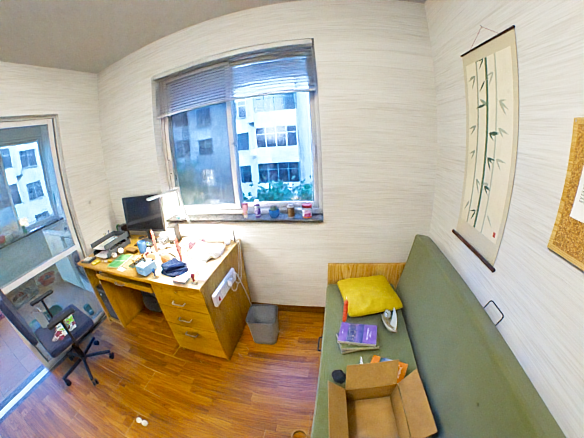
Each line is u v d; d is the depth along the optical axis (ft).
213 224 6.128
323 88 4.428
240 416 3.521
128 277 4.375
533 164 1.604
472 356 1.963
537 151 1.508
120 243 6.059
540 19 0.907
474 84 2.444
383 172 4.885
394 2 3.233
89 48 3.351
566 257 1.139
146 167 5.860
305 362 4.917
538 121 1.400
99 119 5.517
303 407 3.729
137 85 4.938
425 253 4.192
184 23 3.913
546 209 1.457
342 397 2.374
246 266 6.438
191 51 4.429
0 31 1.343
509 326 1.889
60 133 4.146
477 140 2.735
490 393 1.415
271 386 4.286
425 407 1.798
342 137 4.774
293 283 6.377
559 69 0.938
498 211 2.369
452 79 3.093
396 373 2.529
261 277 6.489
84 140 5.093
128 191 6.298
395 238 5.395
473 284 2.980
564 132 1.087
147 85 4.911
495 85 1.960
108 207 6.474
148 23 3.400
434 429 1.489
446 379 2.281
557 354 1.047
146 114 5.247
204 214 6.466
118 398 3.378
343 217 5.443
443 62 3.224
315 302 6.507
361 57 3.988
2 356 3.107
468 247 3.154
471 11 1.849
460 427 1.566
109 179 6.290
